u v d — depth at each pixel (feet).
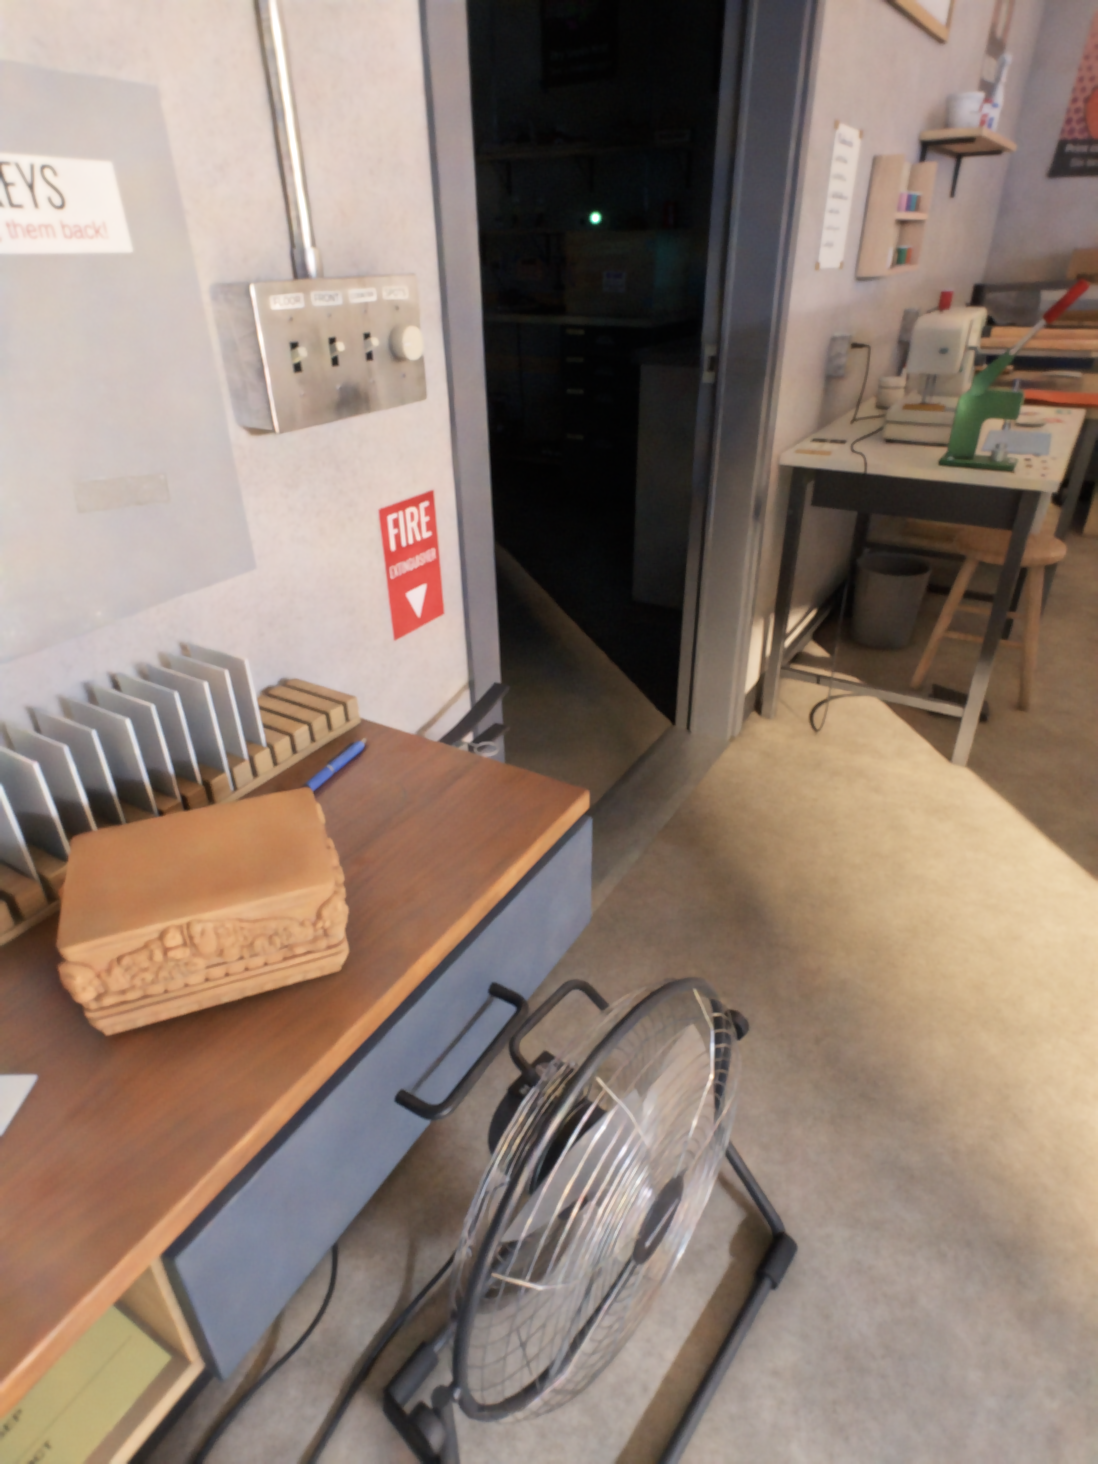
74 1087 1.601
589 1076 2.674
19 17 1.820
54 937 1.946
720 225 6.030
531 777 2.494
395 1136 1.923
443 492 3.399
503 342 16.683
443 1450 2.686
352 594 3.093
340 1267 3.900
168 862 1.737
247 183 2.349
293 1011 1.747
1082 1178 4.231
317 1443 3.347
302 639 2.936
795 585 8.615
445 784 2.467
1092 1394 3.466
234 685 2.431
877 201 7.321
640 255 13.041
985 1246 3.953
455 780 2.485
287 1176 1.608
